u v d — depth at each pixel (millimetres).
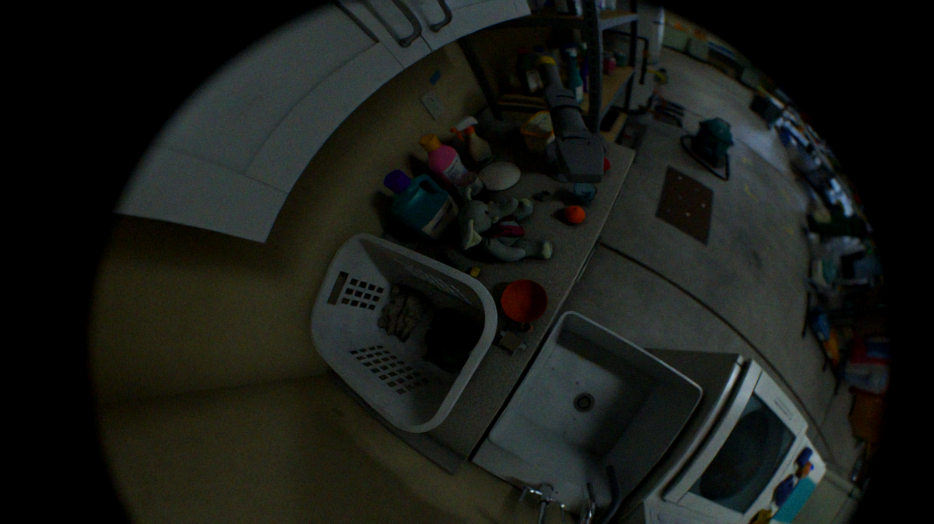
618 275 1311
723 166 851
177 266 137
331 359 521
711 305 1109
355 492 390
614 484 580
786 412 307
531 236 610
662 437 583
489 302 395
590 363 885
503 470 680
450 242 681
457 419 694
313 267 502
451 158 498
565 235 583
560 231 586
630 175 1201
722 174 883
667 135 1000
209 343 284
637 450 675
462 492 561
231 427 292
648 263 1242
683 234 1133
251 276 340
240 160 75
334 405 626
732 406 400
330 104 103
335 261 512
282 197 152
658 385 778
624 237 1277
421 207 515
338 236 517
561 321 643
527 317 603
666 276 1210
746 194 819
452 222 657
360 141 355
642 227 1229
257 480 249
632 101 612
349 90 101
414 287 717
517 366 637
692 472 435
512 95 504
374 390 510
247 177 95
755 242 885
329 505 319
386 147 430
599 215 549
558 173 551
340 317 624
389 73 109
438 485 548
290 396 529
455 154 502
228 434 272
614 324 1337
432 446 681
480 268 656
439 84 340
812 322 604
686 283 1165
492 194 636
